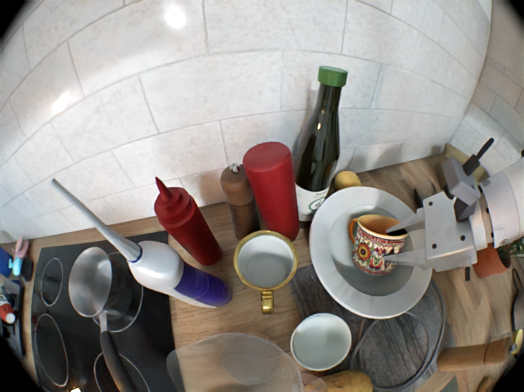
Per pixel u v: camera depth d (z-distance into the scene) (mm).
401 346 168
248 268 286
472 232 94
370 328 199
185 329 214
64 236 291
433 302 208
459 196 92
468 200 88
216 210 384
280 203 206
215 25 152
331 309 240
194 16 135
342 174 389
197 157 291
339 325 192
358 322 218
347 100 282
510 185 56
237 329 223
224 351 195
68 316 150
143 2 96
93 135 188
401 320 203
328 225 273
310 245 239
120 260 278
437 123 400
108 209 303
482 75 246
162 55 158
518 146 173
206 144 278
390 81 264
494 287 157
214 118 249
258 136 296
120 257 282
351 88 264
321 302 250
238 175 222
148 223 353
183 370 161
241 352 196
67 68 98
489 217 79
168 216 176
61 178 200
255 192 204
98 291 216
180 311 234
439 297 212
